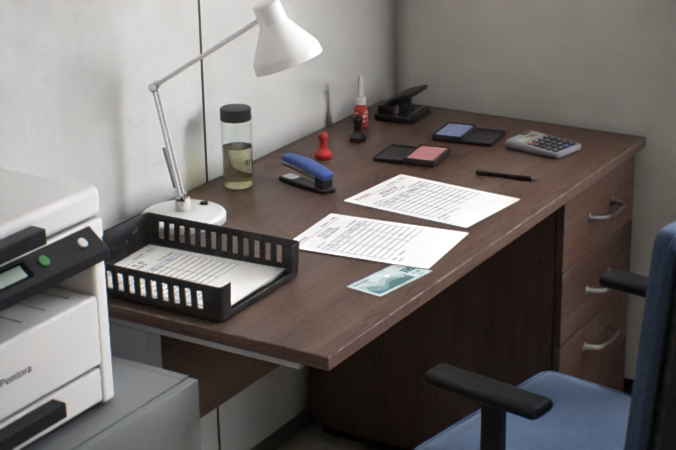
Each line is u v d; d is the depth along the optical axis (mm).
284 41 2897
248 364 3300
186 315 2652
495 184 3290
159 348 2771
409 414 3674
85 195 2311
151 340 2747
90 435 2349
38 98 2839
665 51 3580
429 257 2886
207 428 3501
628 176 3601
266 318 2634
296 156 3302
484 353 3510
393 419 3703
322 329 2587
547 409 2502
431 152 3465
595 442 2797
